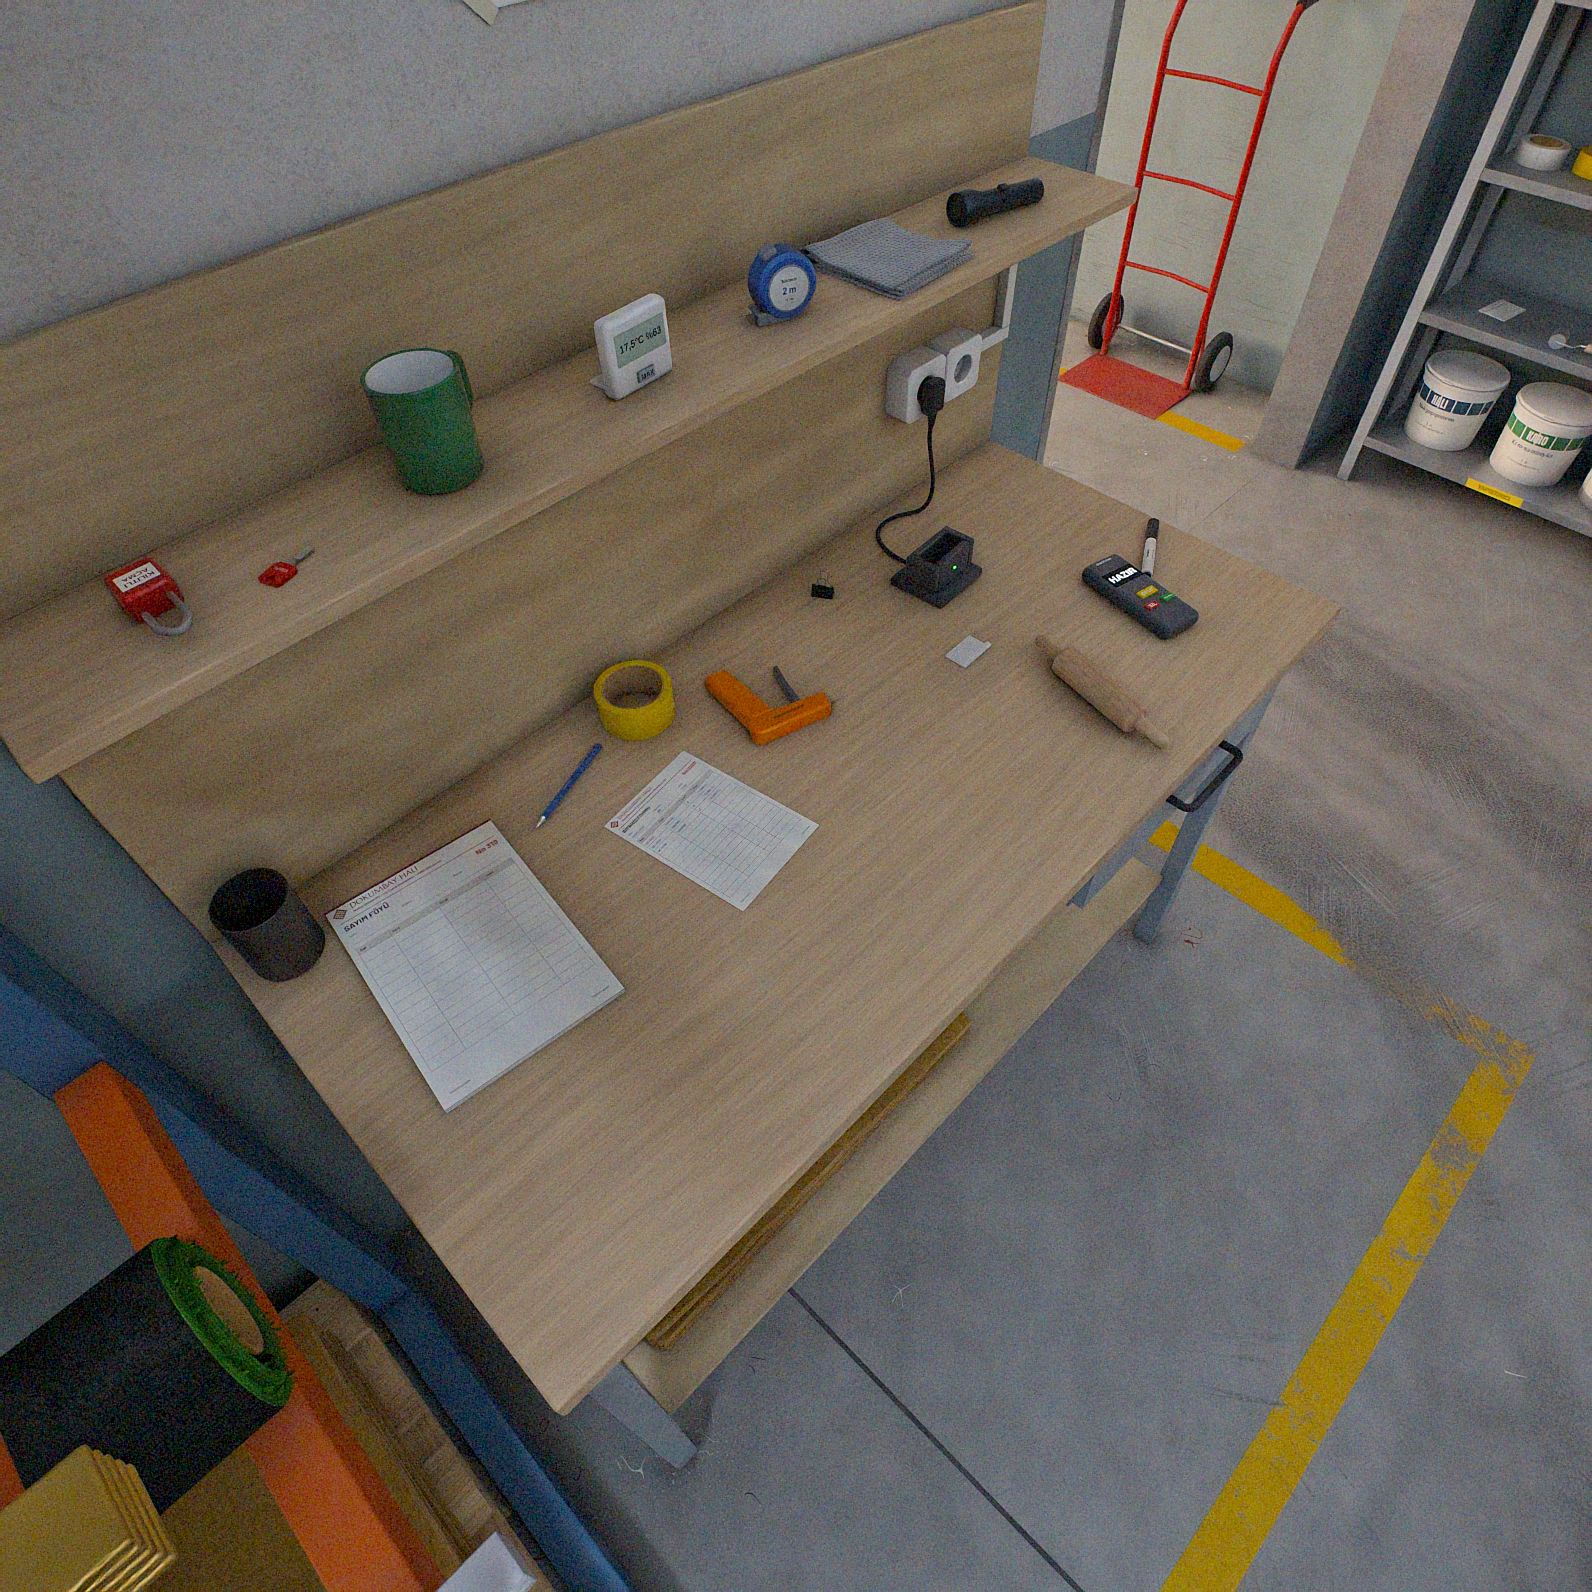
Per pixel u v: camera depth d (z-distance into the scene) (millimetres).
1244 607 1417
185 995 1129
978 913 1101
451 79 810
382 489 871
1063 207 1241
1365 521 3029
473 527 834
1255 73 2975
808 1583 1433
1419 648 2666
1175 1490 1495
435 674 1118
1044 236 1191
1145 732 1236
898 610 1425
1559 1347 1600
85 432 743
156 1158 861
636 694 1328
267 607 772
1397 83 2430
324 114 758
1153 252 3524
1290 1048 1948
